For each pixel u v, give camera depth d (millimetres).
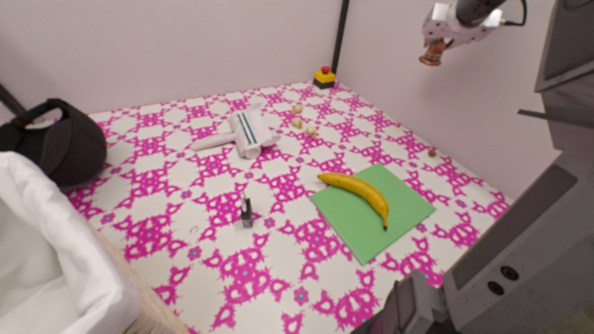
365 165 549
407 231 405
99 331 132
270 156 552
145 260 346
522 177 464
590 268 100
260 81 831
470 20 355
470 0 331
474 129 522
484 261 136
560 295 112
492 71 460
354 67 837
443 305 167
